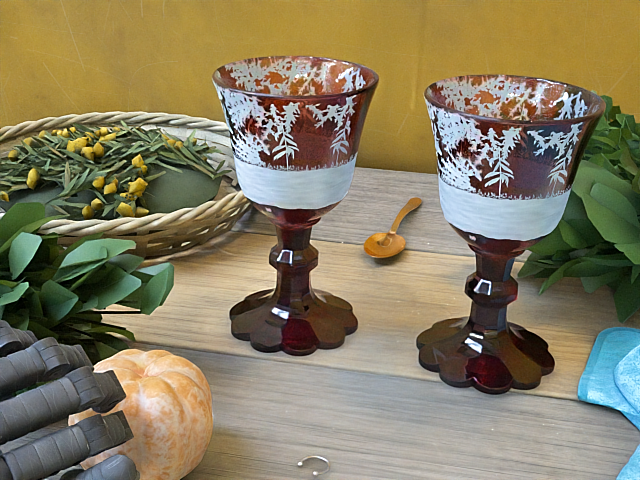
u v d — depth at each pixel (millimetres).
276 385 505
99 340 482
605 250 576
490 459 449
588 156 687
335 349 541
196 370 423
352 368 523
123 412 366
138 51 855
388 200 763
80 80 880
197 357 530
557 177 453
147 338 548
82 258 465
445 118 450
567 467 445
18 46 879
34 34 870
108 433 343
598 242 564
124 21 846
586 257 554
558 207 468
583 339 558
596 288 611
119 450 391
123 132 759
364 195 773
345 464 443
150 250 631
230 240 682
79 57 870
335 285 618
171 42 844
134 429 390
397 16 791
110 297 459
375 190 784
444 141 461
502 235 468
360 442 459
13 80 895
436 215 735
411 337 556
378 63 812
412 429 470
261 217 723
